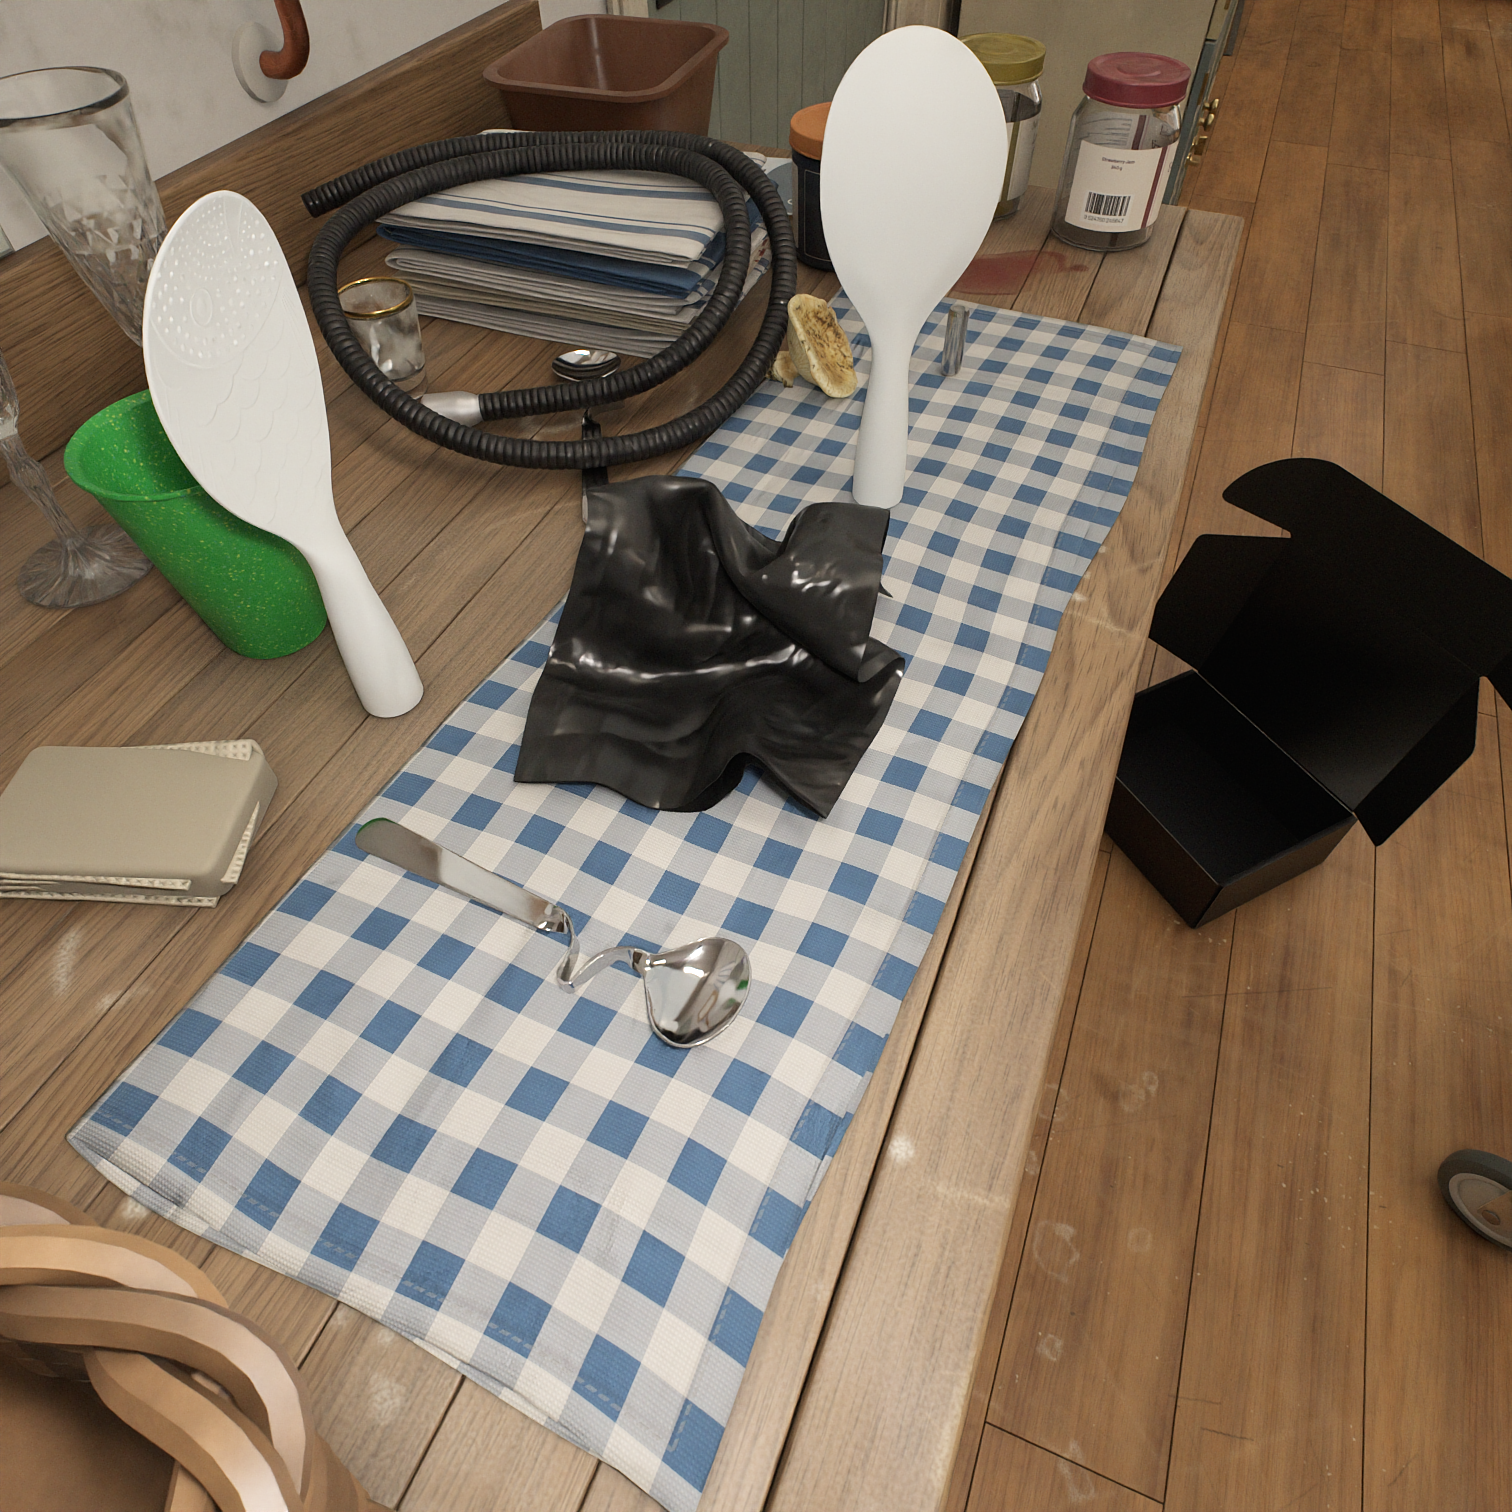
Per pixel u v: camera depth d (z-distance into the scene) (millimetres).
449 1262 296
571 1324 285
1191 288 689
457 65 781
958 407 591
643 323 627
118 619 483
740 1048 338
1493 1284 1098
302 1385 171
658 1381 276
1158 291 688
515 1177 312
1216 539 1403
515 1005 349
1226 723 1523
